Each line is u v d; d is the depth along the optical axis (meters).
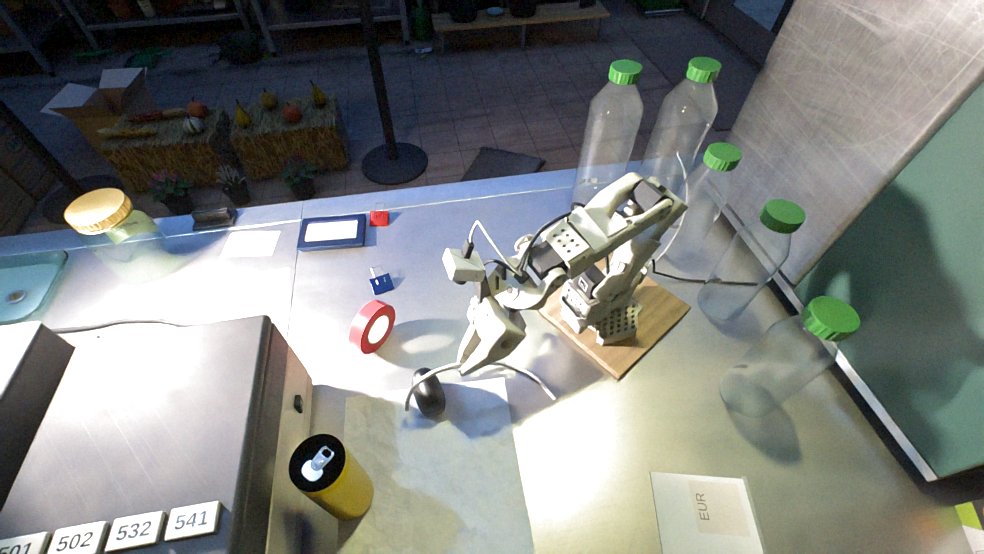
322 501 0.406
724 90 2.671
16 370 0.427
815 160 0.566
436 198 0.820
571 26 3.286
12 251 0.750
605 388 0.580
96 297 0.686
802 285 0.614
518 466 0.520
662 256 0.723
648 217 0.441
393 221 0.784
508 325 0.454
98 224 0.607
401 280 0.699
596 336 0.616
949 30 0.409
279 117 2.094
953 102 0.415
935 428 0.469
